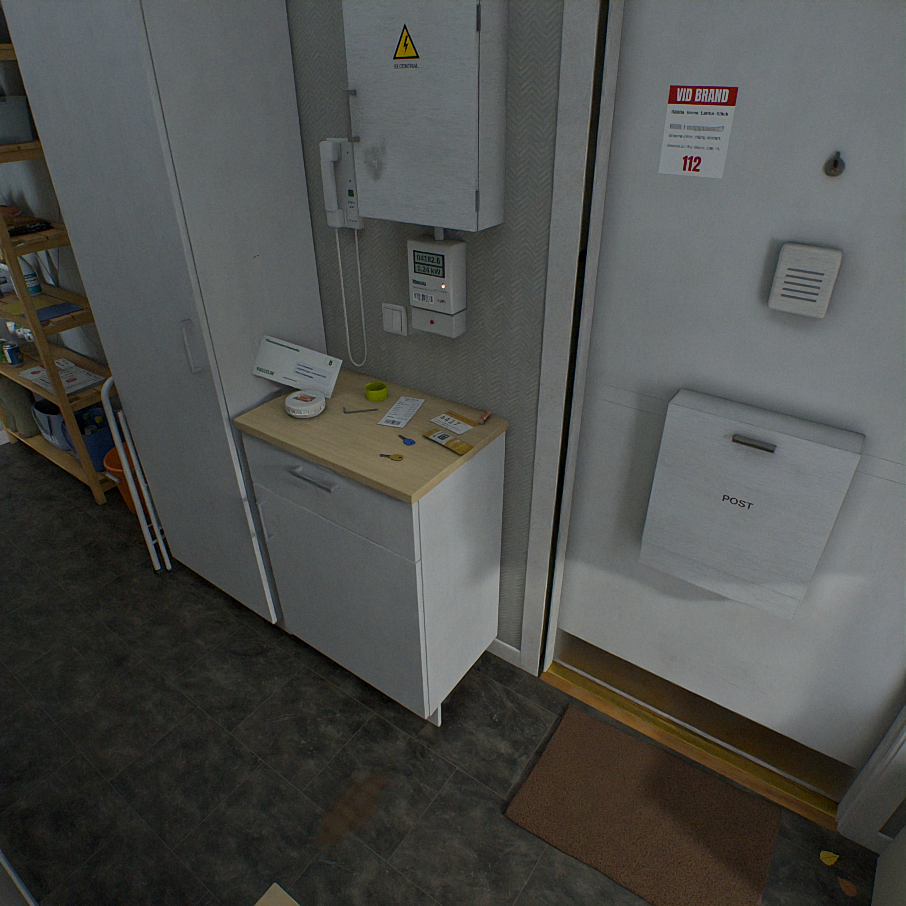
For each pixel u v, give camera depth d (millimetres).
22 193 2592
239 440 1648
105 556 2441
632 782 1620
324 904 1381
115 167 1370
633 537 1560
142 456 2024
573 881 1418
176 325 1515
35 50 1358
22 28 1351
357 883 1421
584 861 1447
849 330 1067
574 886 1409
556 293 1294
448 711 1828
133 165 1325
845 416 1135
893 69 872
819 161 982
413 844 1499
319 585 1699
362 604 1603
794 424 1164
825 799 1559
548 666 1950
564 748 1708
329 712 1828
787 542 1223
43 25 1296
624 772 1645
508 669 1957
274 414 1571
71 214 1591
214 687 1905
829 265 1015
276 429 1504
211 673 1951
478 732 1766
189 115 1262
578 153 1135
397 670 1654
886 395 1077
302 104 1473
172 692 1888
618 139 1155
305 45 1390
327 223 1602
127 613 2174
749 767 1645
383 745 1734
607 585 1686
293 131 1488
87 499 2780
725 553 1320
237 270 1481
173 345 1568
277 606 1983
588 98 1079
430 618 1517
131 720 1800
